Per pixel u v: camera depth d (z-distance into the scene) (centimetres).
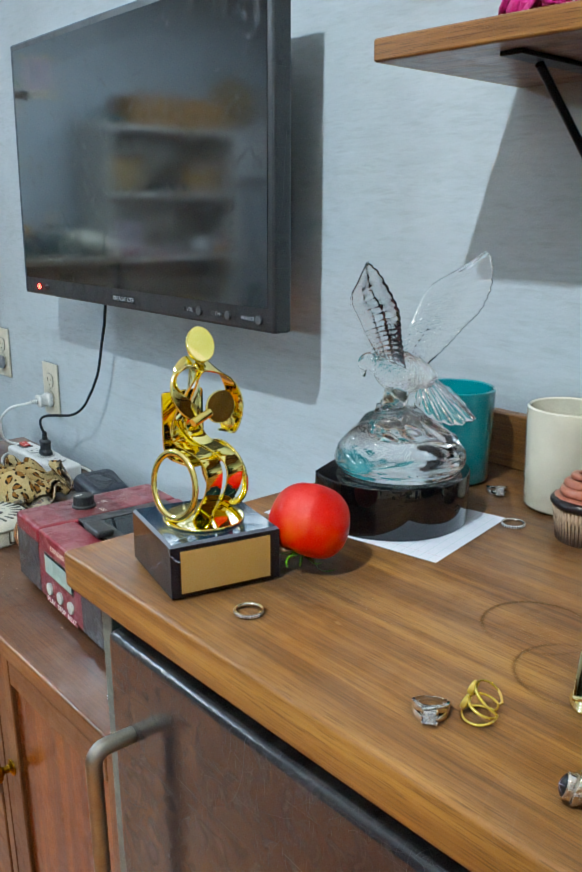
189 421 62.6
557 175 83.3
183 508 64.6
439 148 93.7
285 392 121.6
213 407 59.0
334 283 110.1
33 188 146.3
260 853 55.3
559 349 86.6
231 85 101.0
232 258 106.6
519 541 70.0
